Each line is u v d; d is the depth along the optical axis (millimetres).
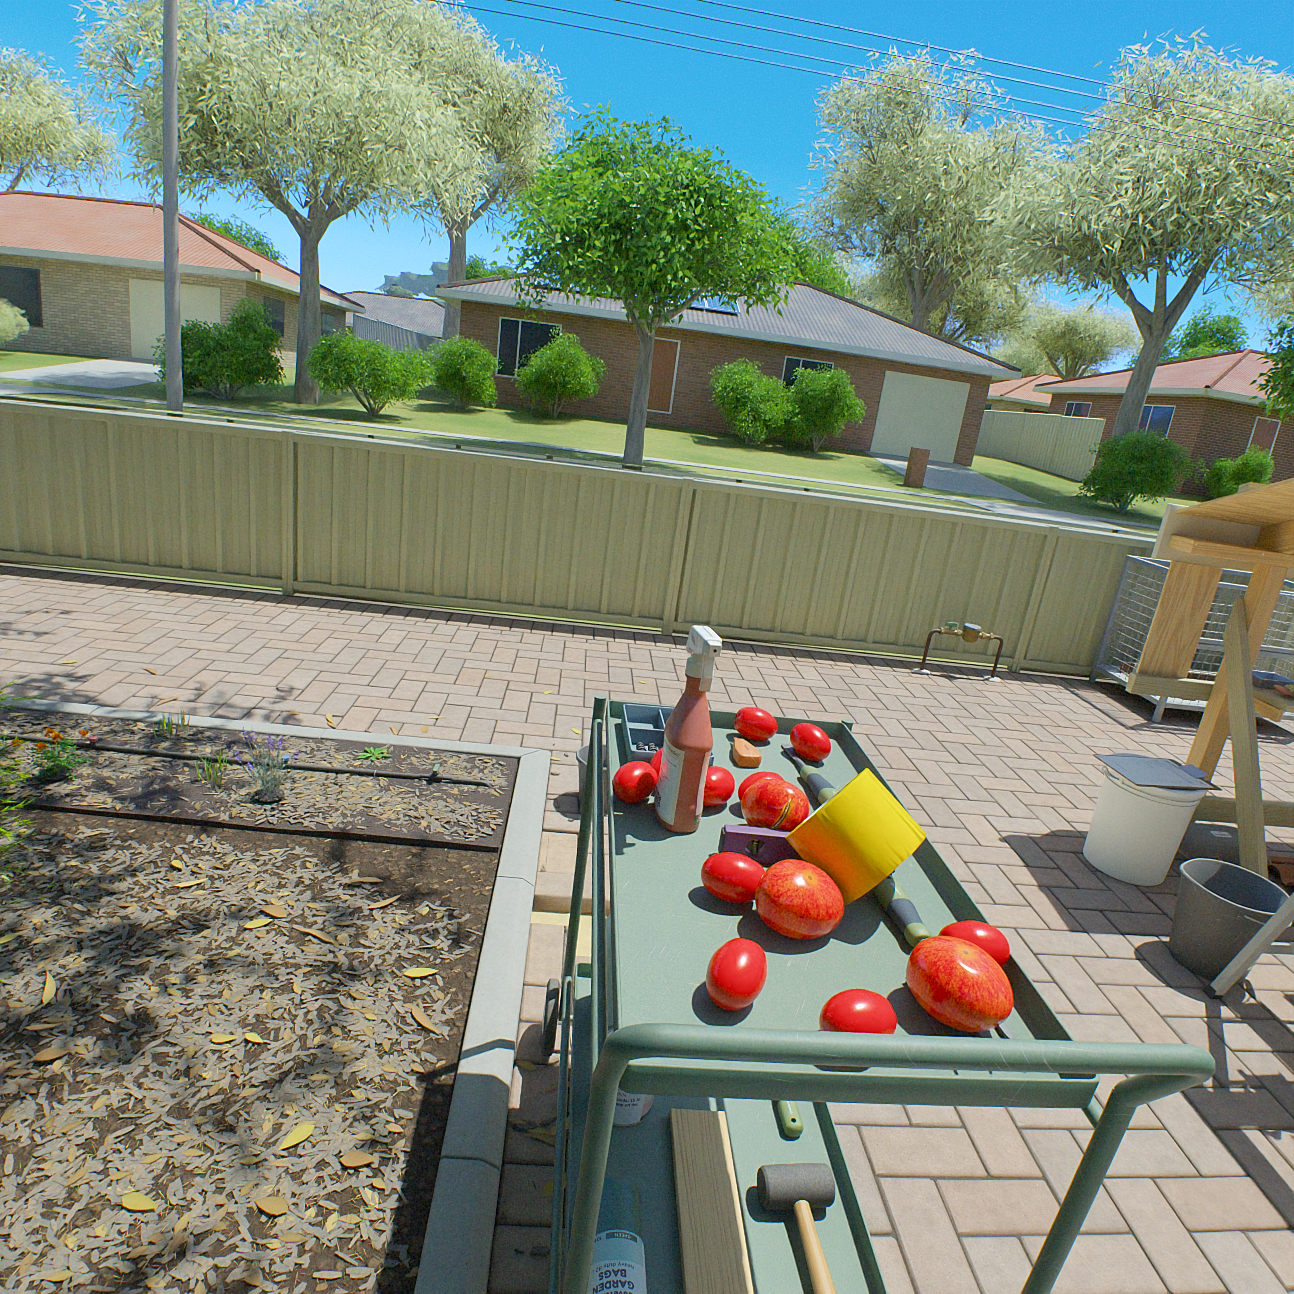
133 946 1699
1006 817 2954
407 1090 1458
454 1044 1577
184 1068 1426
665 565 4581
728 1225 1103
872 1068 709
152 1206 1170
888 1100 671
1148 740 3980
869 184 35940
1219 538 2703
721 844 1008
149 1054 1444
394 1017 1621
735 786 1217
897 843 883
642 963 808
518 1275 1204
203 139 15646
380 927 1874
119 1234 1132
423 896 2017
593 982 789
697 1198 1137
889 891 944
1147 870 2561
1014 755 3556
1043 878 2559
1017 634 4829
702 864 999
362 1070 1483
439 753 2744
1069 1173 1495
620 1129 1256
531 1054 1632
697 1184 1159
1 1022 1452
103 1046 1443
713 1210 1122
